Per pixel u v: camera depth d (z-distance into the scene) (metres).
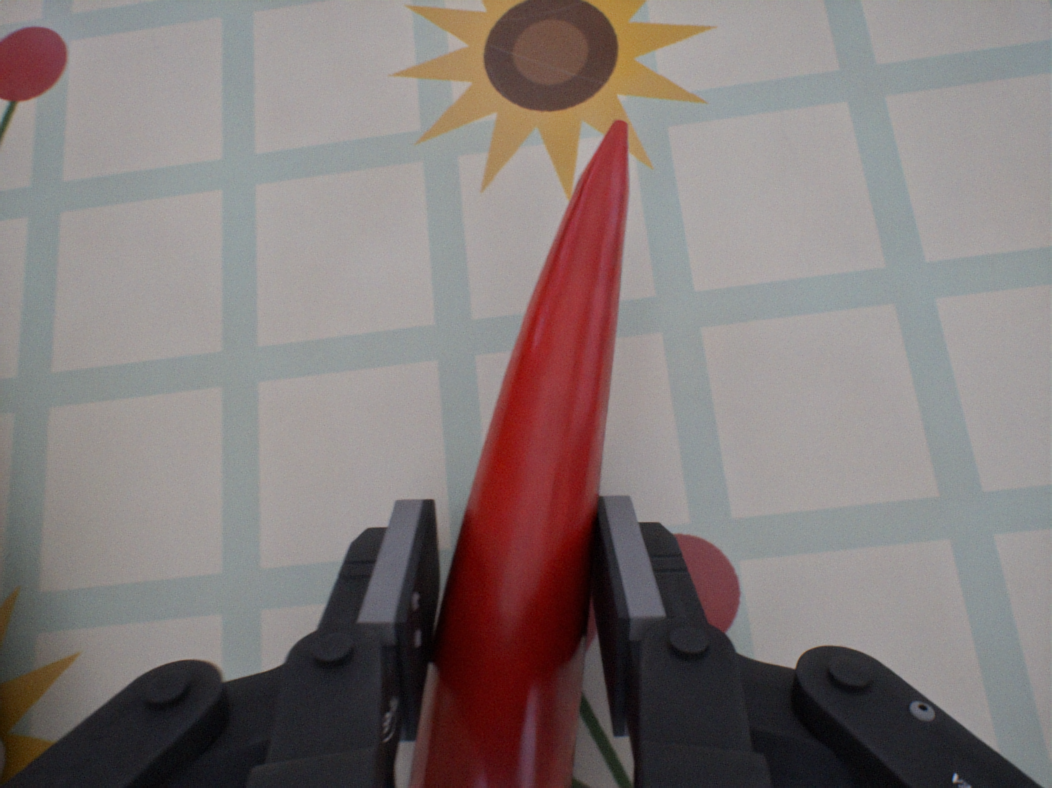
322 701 0.083
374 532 0.126
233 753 0.083
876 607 0.139
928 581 0.140
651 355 0.155
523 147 0.169
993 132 0.160
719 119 0.166
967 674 0.135
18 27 0.190
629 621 0.098
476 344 0.159
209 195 0.173
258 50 0.182
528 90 0.172
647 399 0.153
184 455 0.159
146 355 0.165
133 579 0.154
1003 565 0.139
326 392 0.159
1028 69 0.162
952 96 0.162
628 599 0.102
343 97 0.176
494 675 0.112
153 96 0.181
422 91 0.175
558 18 0.176
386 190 0.169
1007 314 0.150
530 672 0.113
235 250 0.169
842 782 0.084
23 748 0.148
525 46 0.175
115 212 0.175
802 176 0.161
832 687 0.084
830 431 0.148
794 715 0.087
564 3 0.177
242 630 0.149
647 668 0.088
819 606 0.140
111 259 0.172
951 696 0.135
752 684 0.092
